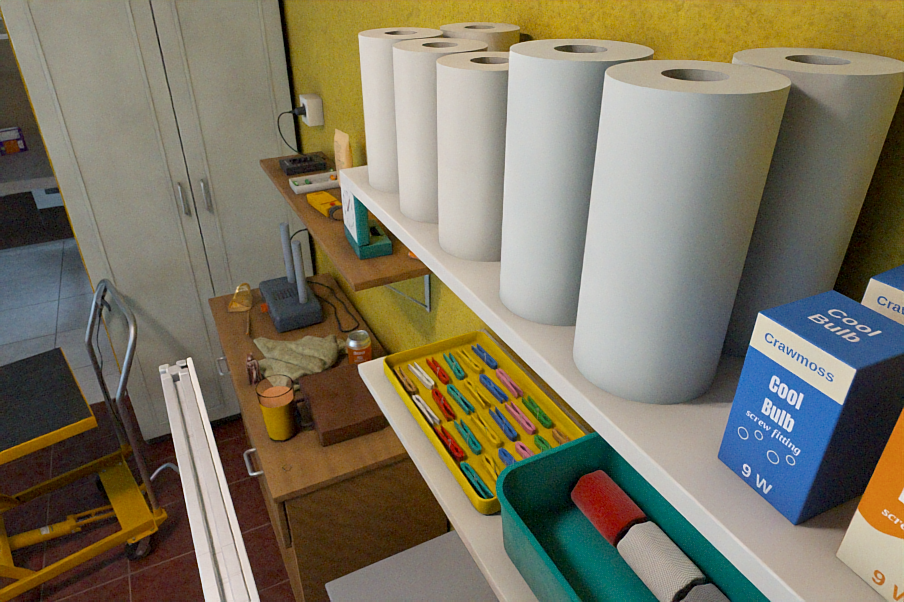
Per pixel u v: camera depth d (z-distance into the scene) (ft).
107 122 6.352
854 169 1.415
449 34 2.663
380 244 4.393
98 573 6.772
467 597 4.456
